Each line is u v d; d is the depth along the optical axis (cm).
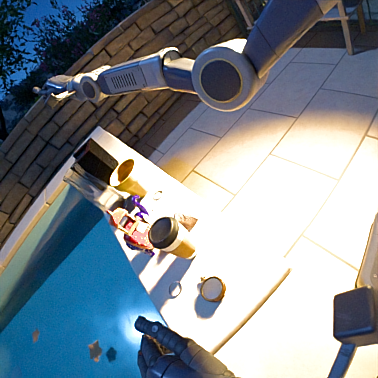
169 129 196.6
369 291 8.2
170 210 57.6
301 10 17.2
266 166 113.6
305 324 27.2
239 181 118.5
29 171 172.9
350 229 73.0
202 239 46.9
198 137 163.9
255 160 120.3
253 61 23.7
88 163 76.6
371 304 7.7
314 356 23.8
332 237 75.8
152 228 41.8
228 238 43.5
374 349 19.7
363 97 98.8
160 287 45.6
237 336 31.7
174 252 40.8
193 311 38.5
